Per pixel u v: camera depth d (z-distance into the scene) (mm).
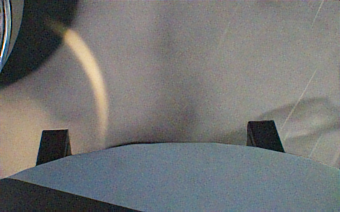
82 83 320
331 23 299
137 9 300
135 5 299
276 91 317
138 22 303
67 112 328
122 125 331
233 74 314
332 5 295
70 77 319
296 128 327
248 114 324
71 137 336
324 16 297
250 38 305
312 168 79
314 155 334
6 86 323
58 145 107
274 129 109
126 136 334
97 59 313
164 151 78
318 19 298
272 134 108
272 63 310
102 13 302
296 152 334
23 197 69
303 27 301
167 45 308
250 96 319
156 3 298
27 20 305
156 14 301
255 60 310
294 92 317
